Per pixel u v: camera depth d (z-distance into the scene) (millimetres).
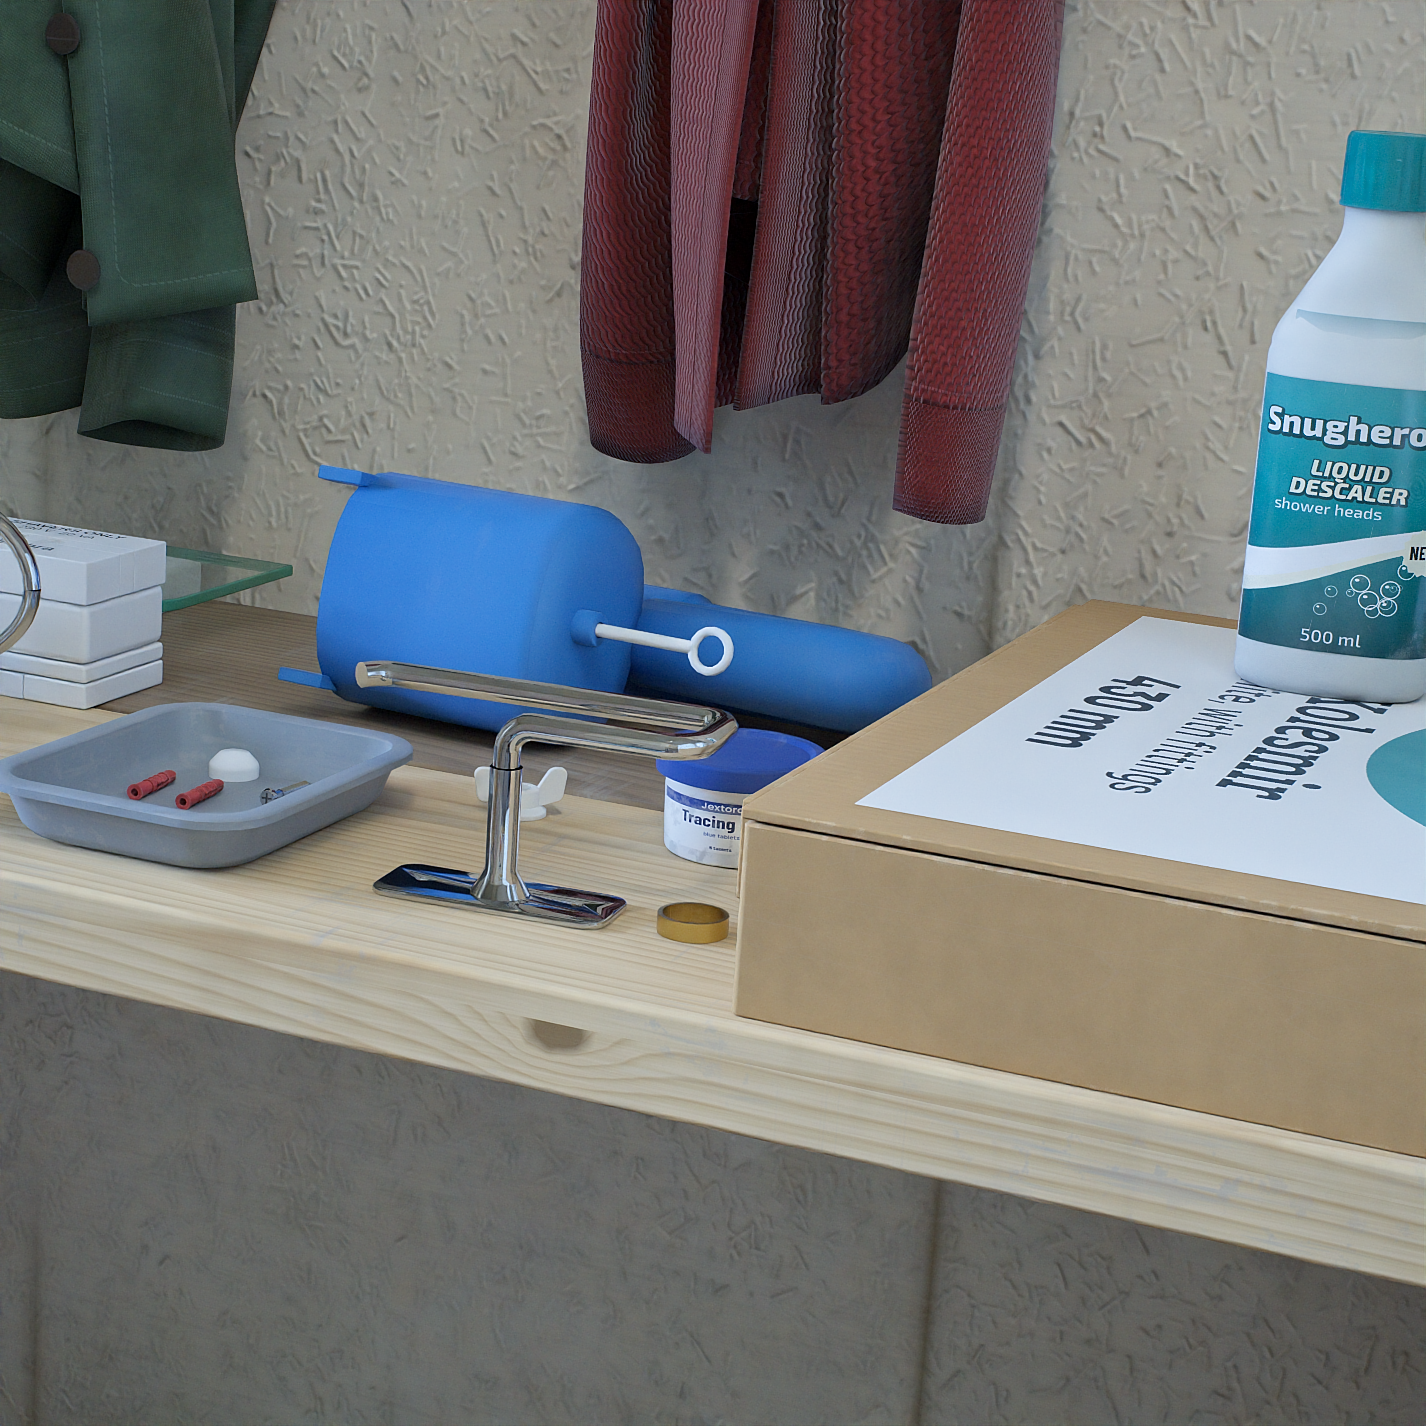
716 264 1261
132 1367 1734
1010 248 1279
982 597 1438
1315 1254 928
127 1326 1730
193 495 1601
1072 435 1405
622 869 1154
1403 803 1043
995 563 1432
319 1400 1686
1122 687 1187
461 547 1295
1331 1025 920
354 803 1186
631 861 1165
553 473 1515
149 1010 1679
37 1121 1726
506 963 1038
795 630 1314
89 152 1381
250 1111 1666
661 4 1358
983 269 1270
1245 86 1342
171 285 1424
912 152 1288
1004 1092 959
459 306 1517
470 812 1216
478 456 1529
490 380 1518
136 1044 1687
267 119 1539
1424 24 1306
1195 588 1396
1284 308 1354
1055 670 1211
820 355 1350
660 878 1146
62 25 1364
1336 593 1179
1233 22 1338
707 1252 1569
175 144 1409
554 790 1218
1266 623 1194
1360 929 911
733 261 1352
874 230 1296
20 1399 1772
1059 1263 1491
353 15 1508
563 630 1287
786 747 1194
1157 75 1356
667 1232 1576
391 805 1218
